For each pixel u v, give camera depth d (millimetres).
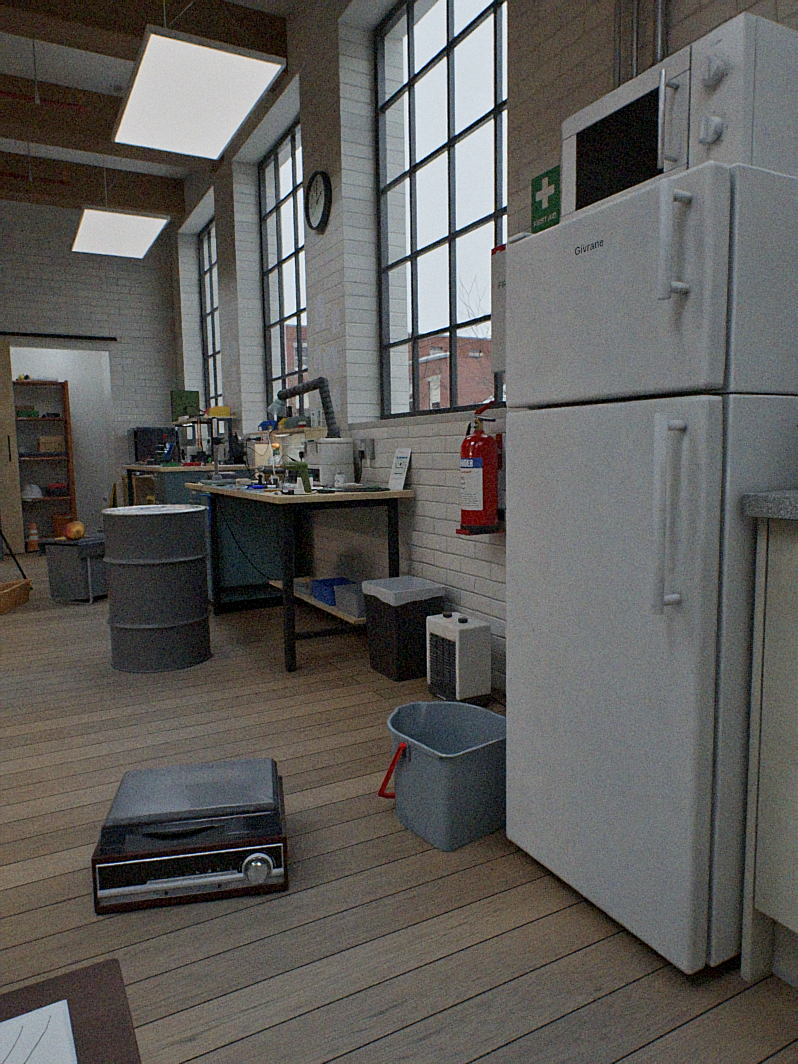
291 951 1448
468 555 3126
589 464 1434
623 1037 1223
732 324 1207
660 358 1262
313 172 4327
